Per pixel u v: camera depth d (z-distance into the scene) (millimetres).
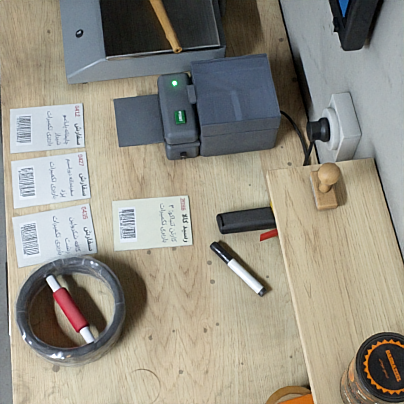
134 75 1616
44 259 1449
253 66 1546
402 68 1041
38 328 1392
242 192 1522
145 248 1463
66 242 1465
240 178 1536
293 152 1565
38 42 1677
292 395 1295
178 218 1492
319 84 1489
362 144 1262
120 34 1560
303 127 1592
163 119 1487
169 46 1548
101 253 1459
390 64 1086
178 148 1504
